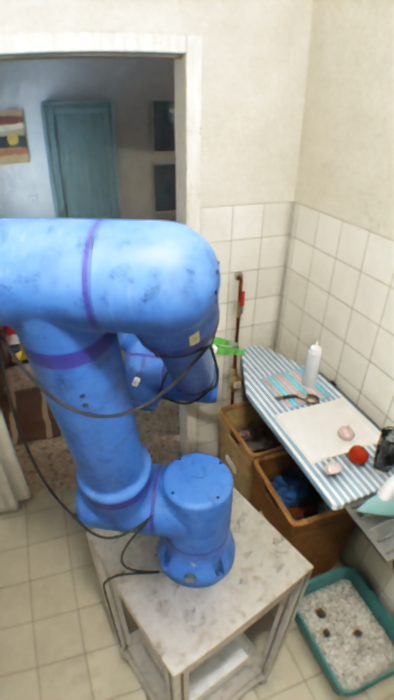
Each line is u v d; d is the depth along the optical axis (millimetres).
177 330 454
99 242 418
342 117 1367
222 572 948
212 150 1527
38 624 1622
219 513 826
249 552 1009
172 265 409
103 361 542
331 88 1381
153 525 844
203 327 499
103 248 415
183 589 926
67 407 505
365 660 1457
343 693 1345
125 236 419
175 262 409
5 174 3556
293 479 1821
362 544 1705
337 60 1317
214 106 1444
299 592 1013
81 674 1461
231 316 1960
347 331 1575
